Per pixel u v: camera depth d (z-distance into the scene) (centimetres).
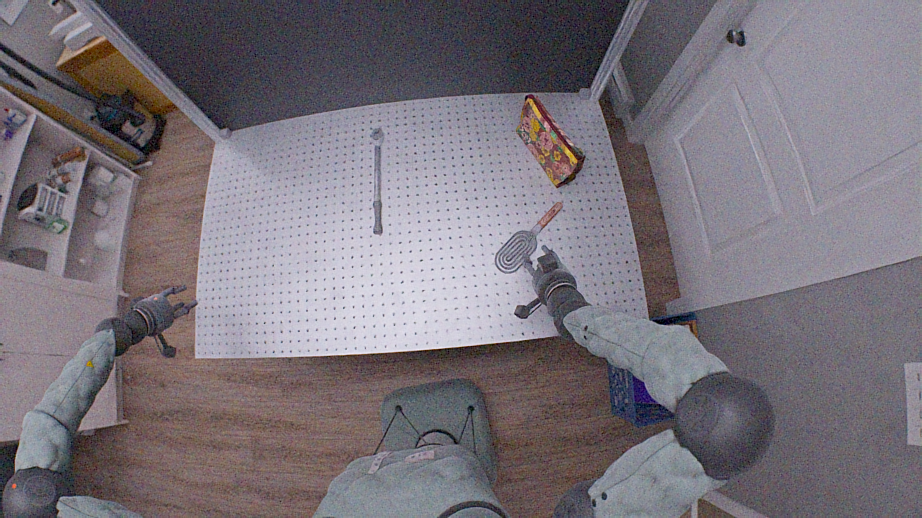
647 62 152.3
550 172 90.9
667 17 126.5
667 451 27.4
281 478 145.2
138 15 48.4
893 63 45.0
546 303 70.7
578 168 86.7
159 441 145.8
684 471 25.6
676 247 166.3
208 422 149.9
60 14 111.6
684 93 139.3
